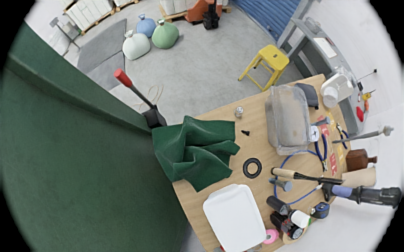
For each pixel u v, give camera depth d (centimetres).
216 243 27.2
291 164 31.4
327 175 29.9
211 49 136.6
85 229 9.5
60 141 11.8
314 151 31.9
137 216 25.0
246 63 132.2
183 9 133.3
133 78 130.3
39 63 5.1
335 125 33.4
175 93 124.8
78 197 11.8
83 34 169.8
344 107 52.1
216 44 138.5
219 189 30.7
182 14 139.4
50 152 9.0
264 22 134.4
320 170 30.5
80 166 15.2
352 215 13.1
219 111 34.7
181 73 129.6
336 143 29.9
